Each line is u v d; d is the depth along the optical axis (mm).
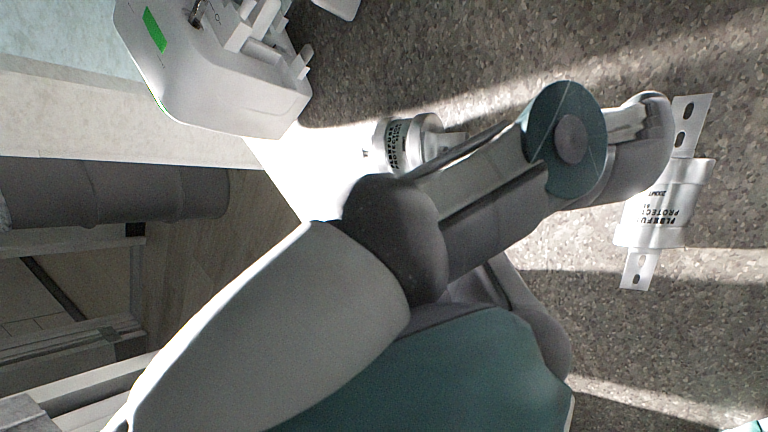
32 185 1031
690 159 120
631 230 139
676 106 123
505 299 59
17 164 986
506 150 53
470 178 53
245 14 151
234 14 150
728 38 120
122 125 296
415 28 162
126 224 1898
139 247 2129
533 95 153
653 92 62
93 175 1125
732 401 175
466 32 154
